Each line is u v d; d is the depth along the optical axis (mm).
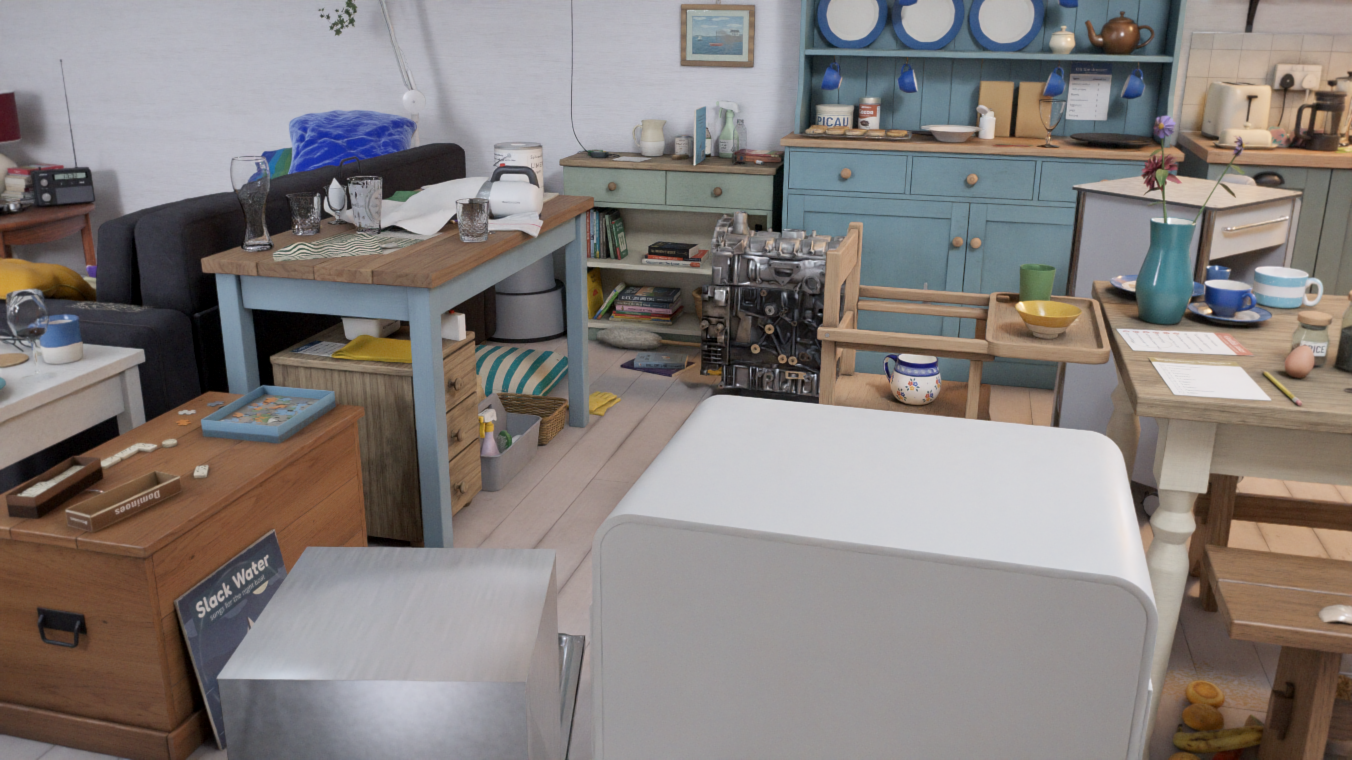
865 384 2507
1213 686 2331
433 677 1425
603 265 4721
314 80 5132
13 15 5415
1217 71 4221
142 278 2902
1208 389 1886
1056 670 1034
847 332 2190
